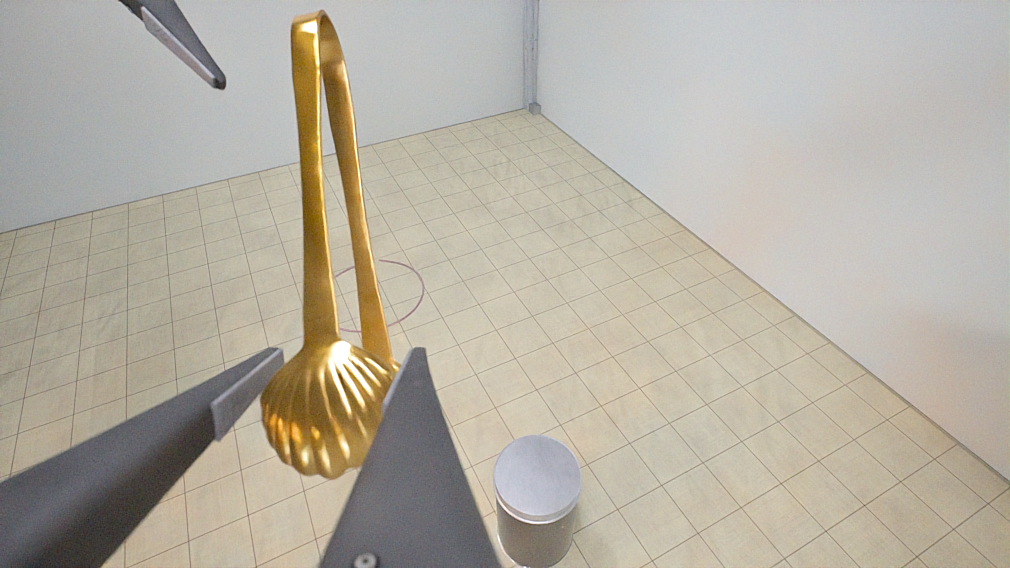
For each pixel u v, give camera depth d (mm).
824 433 546
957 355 511
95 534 88
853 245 571
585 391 587
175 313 683
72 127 776
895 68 481
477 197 867
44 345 647
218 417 125
